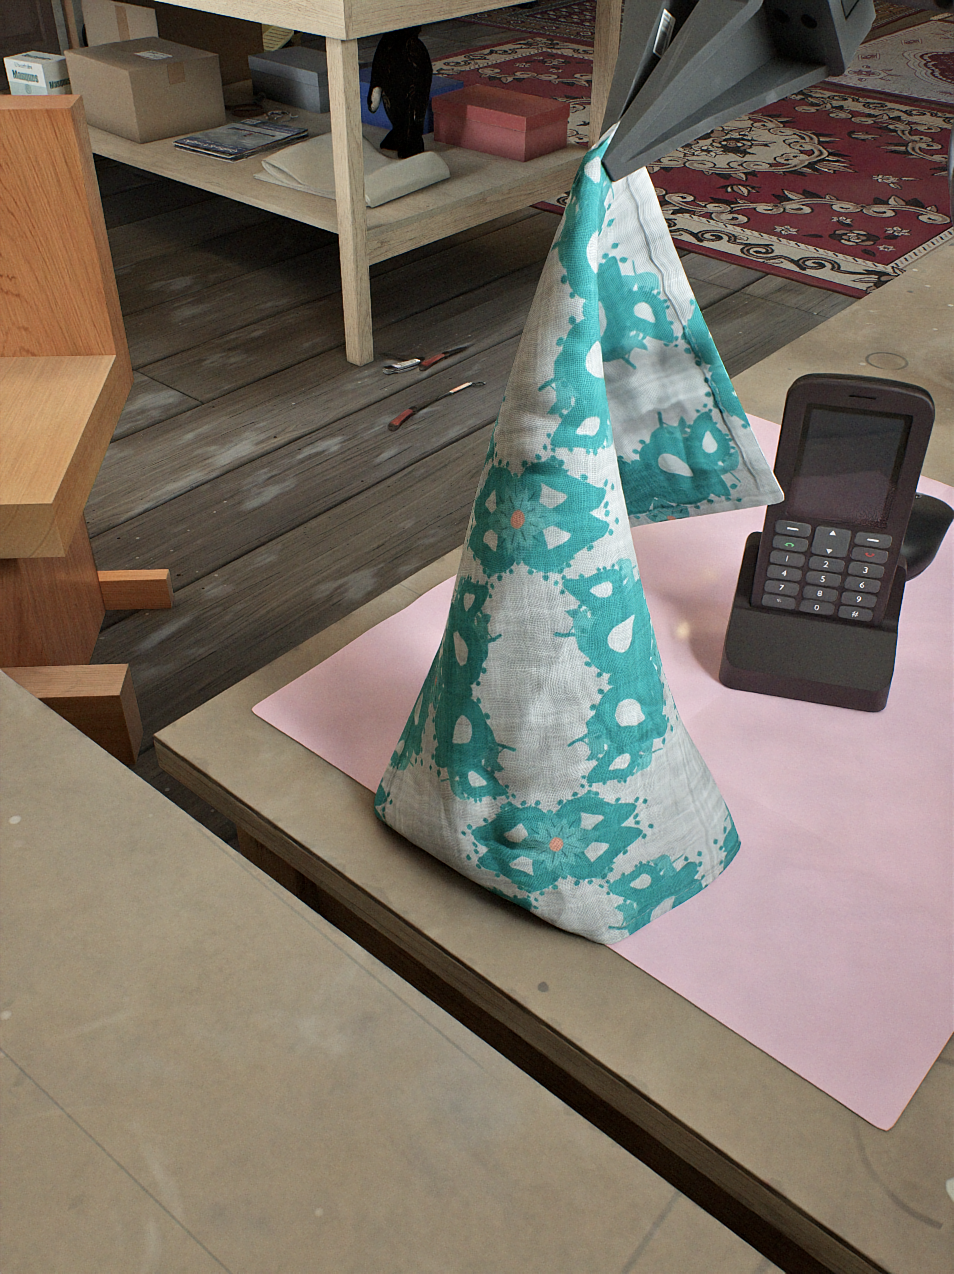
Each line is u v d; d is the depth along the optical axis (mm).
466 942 472
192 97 3175
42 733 567
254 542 2157
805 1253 453
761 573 582
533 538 416
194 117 3205
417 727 504
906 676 606
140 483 2322
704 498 482
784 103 4696
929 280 1046
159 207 3640
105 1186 392
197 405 2594
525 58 5286
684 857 479
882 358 915
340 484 2326
